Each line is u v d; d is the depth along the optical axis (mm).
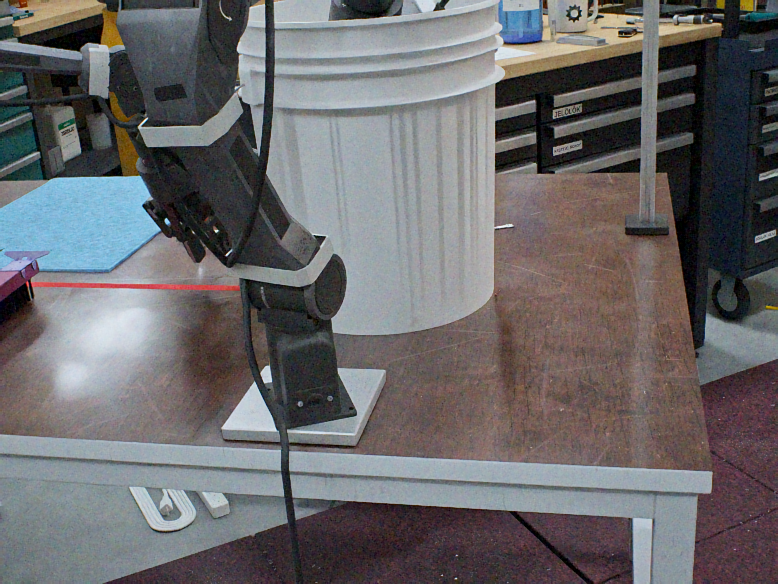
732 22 2624
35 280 1398
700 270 2634
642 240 1370
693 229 2597
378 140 1049
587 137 2301
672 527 878
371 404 972
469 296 1169
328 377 924
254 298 934
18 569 2066
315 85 1035
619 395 972
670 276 1243
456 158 1090
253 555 2026
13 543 2154
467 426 938
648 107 1346
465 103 1076
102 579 2018
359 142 1050
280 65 1048
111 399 1042
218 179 807
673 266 1274
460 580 1907
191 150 787
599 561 1928
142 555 2084
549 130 2214
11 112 3587
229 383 1057
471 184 1119
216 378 1070
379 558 1988
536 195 1598
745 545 1937
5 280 1251
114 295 1321
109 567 2053
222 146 781
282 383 939
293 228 879
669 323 1116
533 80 2147
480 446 903
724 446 2274
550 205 1544
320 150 1065
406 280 1118
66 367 1123
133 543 2126
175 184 1214
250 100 1089
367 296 1124
